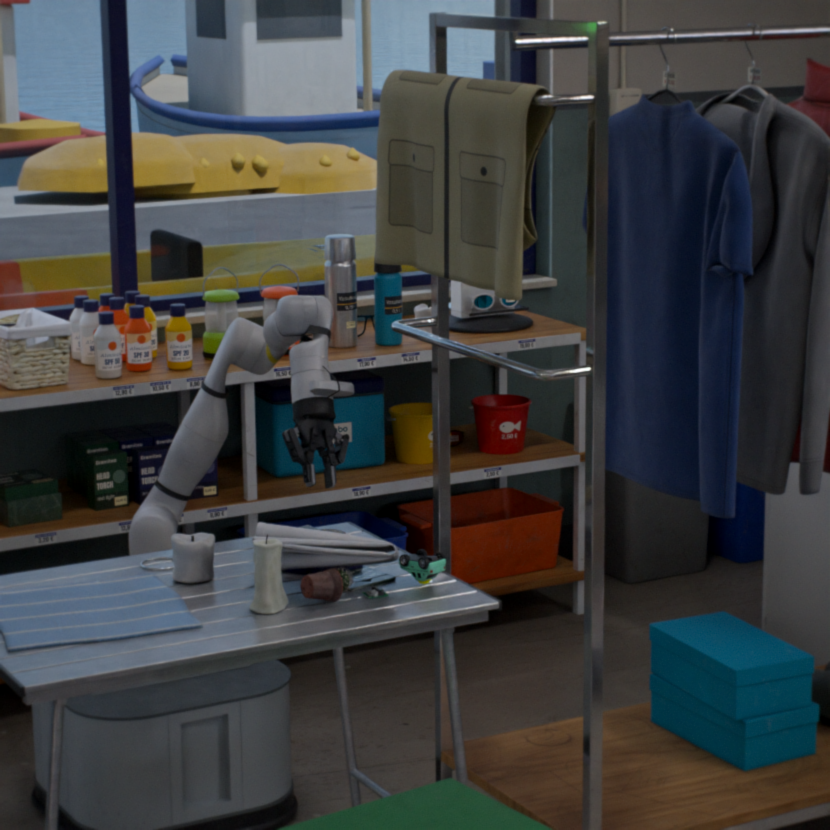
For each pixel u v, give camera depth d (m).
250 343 4.154
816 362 3.713
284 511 5.601
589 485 3.500
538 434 5.686
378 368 5.652
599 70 3.346
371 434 5.332
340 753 4.663
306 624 3.344
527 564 5.533
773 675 3.960
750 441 3.891
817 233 3.686
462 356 5.249
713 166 3.613
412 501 5.781
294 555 3.483
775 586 5.283
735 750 3.983
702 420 3.714
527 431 5.721
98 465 4.965
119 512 4.971
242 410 5.026
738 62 6.013
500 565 5.489
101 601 3.459
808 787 3.890
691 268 3.730
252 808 4.224
